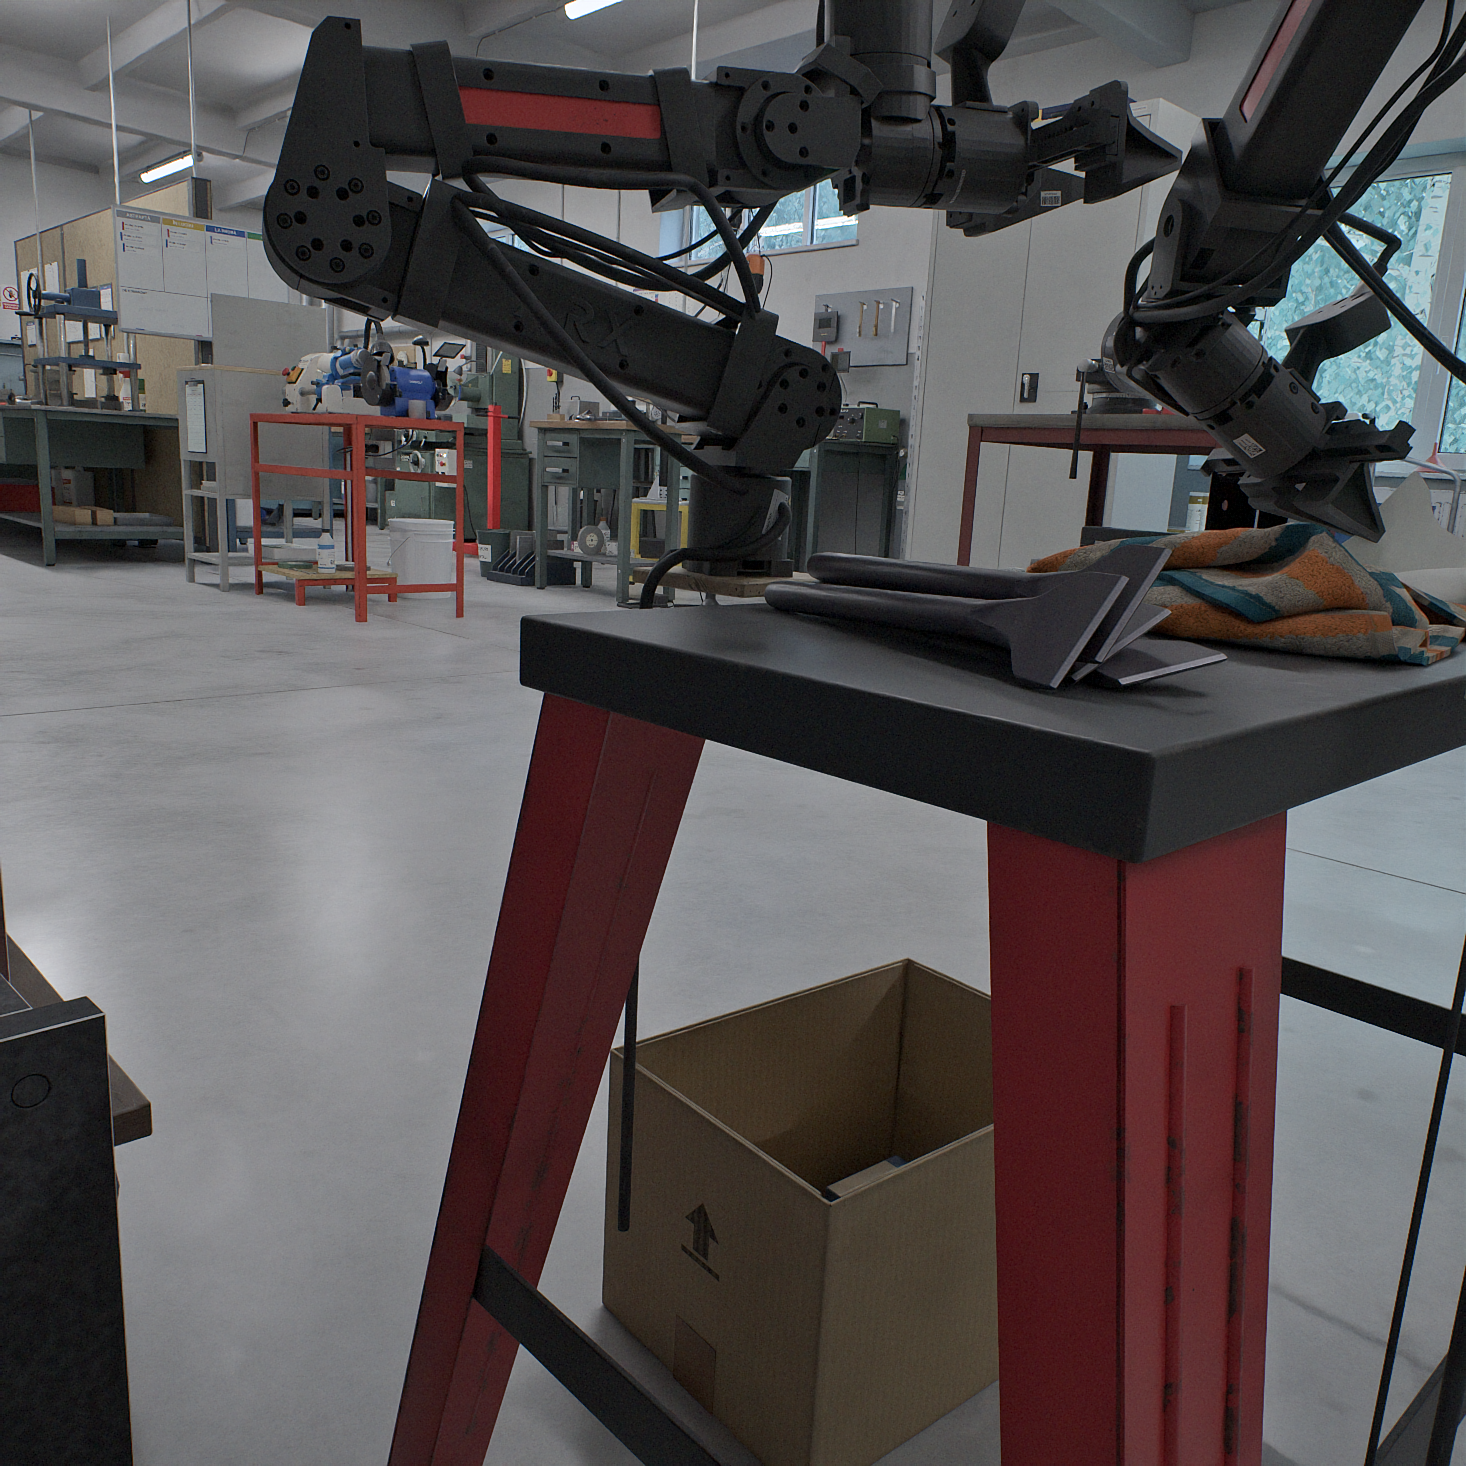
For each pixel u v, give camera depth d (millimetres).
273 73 7673
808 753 437
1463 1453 880
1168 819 353
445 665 3926
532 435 9627
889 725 408
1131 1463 367
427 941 1703
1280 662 538
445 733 2973
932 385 4821
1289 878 2189
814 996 1069
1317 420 759
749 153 660
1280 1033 1554
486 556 6796
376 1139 1207
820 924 1845
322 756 2689
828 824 2373
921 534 4941
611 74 631
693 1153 864
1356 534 808
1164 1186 378
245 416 5450
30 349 8776
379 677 3659
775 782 2672
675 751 643
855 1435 820
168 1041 1381
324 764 2623
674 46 6593
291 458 5628
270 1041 1394
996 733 377
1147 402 3237
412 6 6127
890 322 6915
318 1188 1122
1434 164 5046
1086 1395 372
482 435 9698
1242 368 738
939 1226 833
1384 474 5107
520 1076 593
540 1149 687
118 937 1661
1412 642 551
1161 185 4133
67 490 7506
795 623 586
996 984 393
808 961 1703
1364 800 2790
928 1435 870
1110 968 364
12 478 7826
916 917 1896
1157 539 638
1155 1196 374
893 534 7086
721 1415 868
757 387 687
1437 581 756
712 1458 501
